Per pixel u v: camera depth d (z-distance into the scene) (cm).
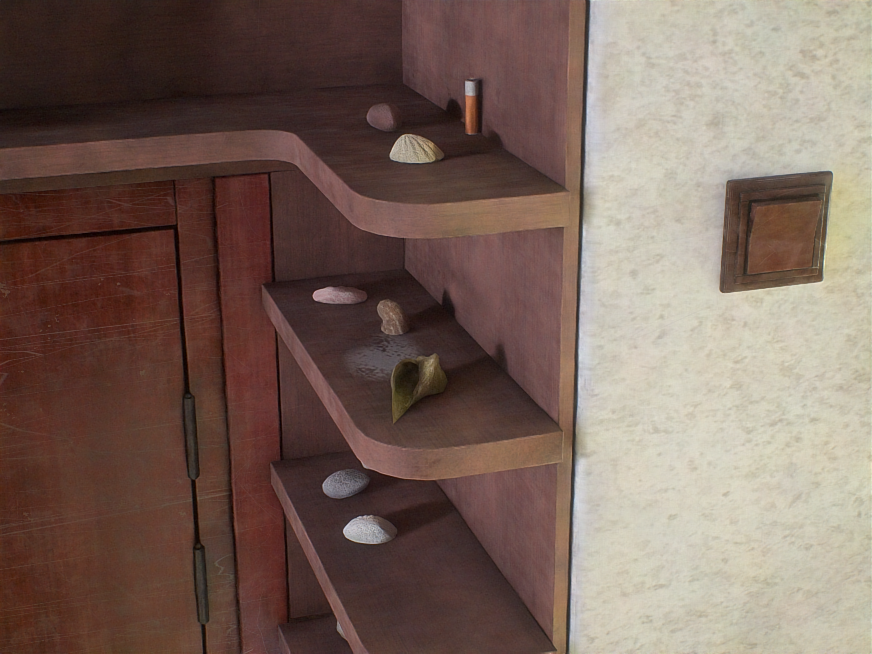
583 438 109.0
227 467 145.7
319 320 129.1
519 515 118.8
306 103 128.0
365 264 141.7
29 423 137.9
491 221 99.8
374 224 100.0
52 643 146.2
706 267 107.0
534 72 104.9
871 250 111.0
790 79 103.8
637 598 115.3
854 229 109.8
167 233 135.9
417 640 115.1
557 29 100.0
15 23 124.5
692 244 106.0
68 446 139.8
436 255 132.6
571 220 103.0
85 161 115.4
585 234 103.6
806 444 115.3
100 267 135.0
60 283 134.3
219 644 152.1
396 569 125.3
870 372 114.8
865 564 121.3
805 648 122.4
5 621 143.8
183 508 145.7
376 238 141.1
